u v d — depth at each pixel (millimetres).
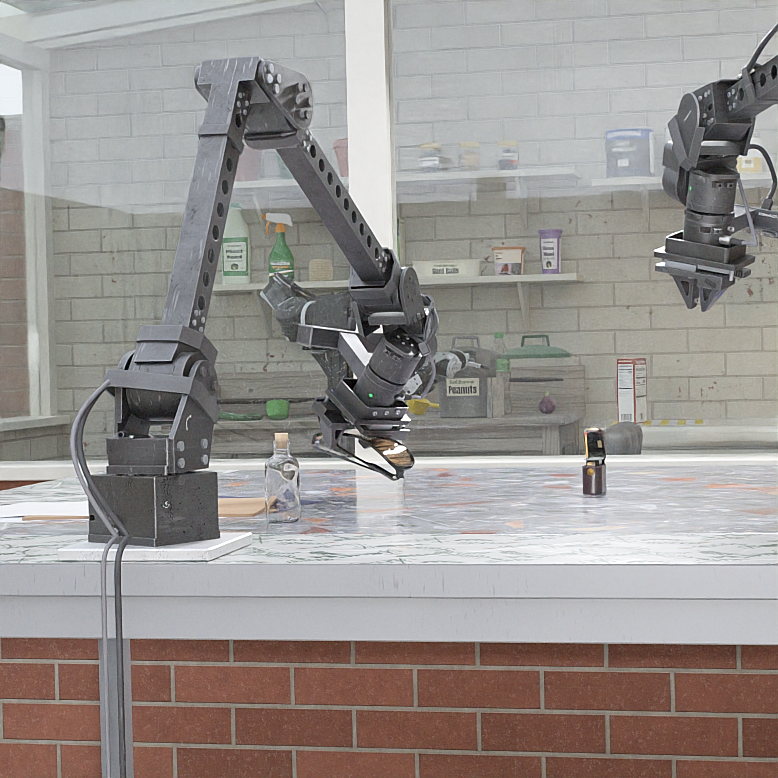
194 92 6033
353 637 1700
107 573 1736
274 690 3320
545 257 5686
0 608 1769
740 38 5657
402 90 5886
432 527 2000
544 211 5800
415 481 2686
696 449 5132
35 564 1751
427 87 5868
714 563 1626
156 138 6065
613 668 3189
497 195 5830
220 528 2044
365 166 3274
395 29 5885
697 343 5710
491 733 3238
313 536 1940
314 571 1695
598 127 5757
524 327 5823
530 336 5388
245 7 5942
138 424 1852
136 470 1778
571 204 5781
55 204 6146
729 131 2161
